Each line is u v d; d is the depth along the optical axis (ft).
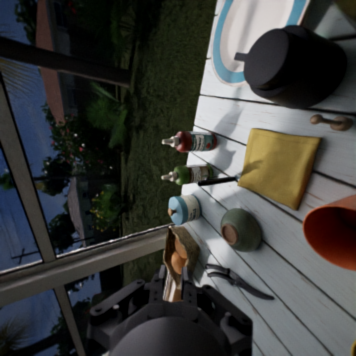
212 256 1.872
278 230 1.170
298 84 0.696
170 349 0.240
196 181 1.621
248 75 0.755
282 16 0.946
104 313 0.409
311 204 0.978
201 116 1.768
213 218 1.782
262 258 1.308
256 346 1.462
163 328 0.278
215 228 1.771
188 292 0.492
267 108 1.142
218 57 1.345
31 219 1.753
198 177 1.598
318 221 0.753
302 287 1.072
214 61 1.380
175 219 1.981
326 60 0.677
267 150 1.161
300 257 1.063
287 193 1.066
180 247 2.150
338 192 0.866
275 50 0.644
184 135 1.415
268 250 1.255
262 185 1.224
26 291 1.988
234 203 1.499
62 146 1.590
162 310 0.398
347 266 0.593
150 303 0.431
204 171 1.630
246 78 0.766
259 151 1.215
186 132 1.445
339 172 0.854
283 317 1.209
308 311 1.057
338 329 0.931
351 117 0.794
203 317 0.422
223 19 1.261
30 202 1.671
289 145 1.034
